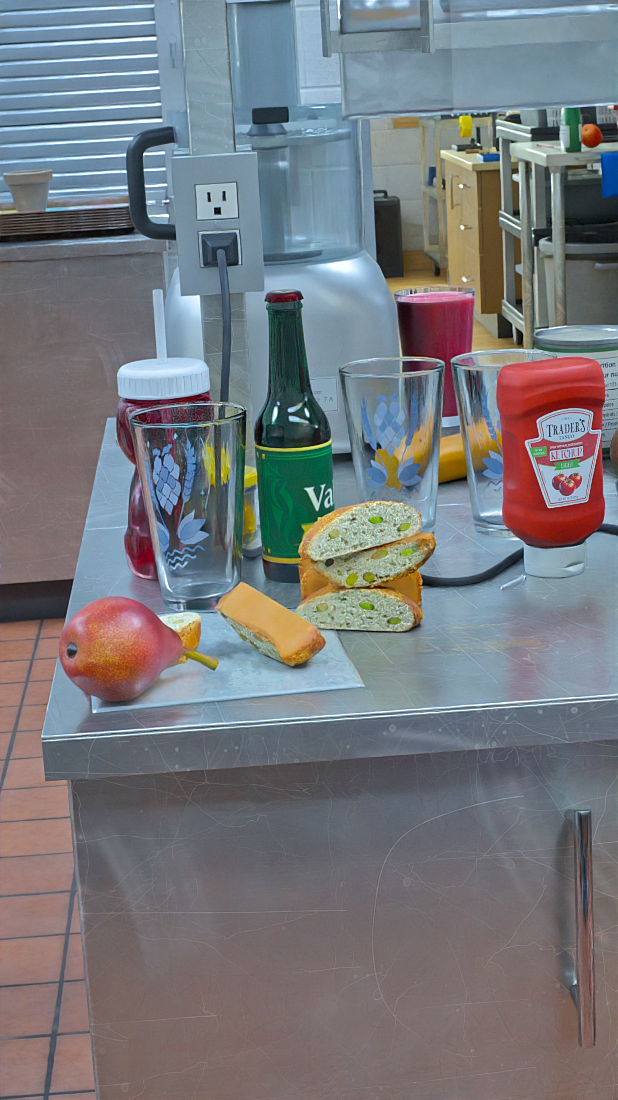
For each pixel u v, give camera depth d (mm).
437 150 10059
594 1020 1297
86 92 4943
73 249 4432
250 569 1609
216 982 1318
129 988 1315
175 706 1286
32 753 3829
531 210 7954
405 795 1294
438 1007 1333
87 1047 2688
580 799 1302
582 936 1280
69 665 1273
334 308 1928
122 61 4928
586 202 7731
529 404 1490
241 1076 1337
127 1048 1326
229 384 1734
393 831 1299
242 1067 1335
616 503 1760
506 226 8099
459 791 1295
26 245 4436
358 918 1313
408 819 1298
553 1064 1349
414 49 1797
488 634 1401
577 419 1509
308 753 1261
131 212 2016
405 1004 1331
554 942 1327
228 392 1575
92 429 4557
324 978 1322
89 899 1298
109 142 4967
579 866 1268
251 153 1638
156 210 5003
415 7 1719
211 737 1254
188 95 1670
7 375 4513
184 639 1365
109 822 1285
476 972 1328
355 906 1311
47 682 4255
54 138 4956
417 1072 1344
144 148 2001
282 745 1259
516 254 8504
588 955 1283
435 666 1337
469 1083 1349
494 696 1272
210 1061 1333
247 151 1724
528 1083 1352
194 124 1676
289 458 1531
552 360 1534
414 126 11039
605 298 6964
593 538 1645
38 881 3236
